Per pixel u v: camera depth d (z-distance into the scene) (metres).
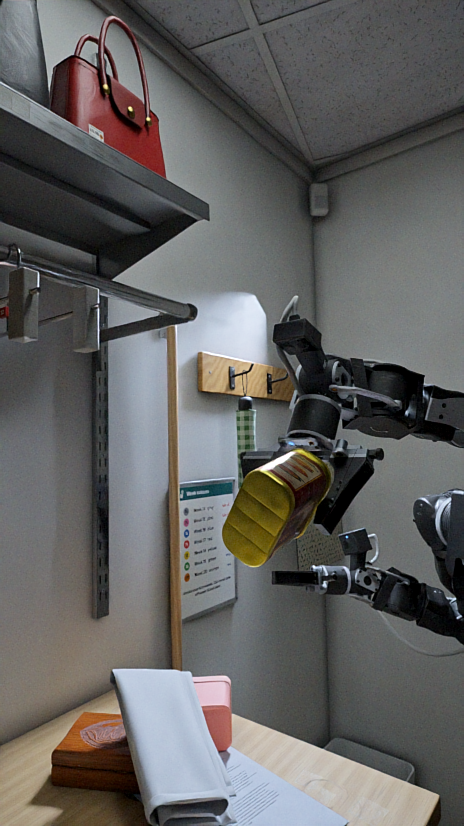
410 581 1.009
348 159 1.700
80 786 0.687
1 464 0.824
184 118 1.252
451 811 1.426
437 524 0.909
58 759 0.695
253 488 0.454
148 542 1.071
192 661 1.158
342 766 0.724
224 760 0.742
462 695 1.422
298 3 1.113
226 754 0.757
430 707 1.473
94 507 0.955
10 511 0.832
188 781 0.593
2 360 0.836
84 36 0.805
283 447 0.576
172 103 1.219
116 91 0.762
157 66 1.184
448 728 1.440
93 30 1.035
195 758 0.626
